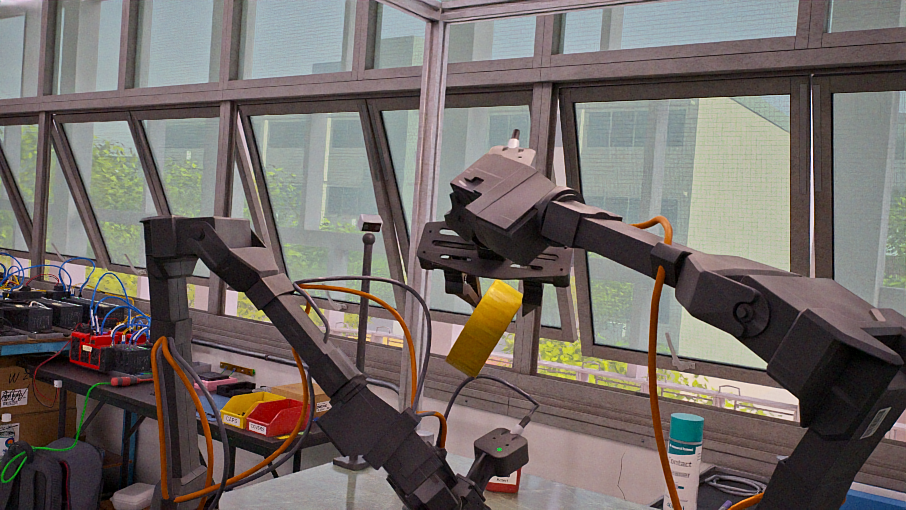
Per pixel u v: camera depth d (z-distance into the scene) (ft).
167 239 2.452
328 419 2.461
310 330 2.546
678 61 6.873
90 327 10.306
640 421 6.971
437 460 2.498
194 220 2.455
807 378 1.299
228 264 2.439
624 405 7.113
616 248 1.757
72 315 10.812
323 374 2.488
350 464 5.200
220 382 9.469
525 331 7.786
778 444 6.329
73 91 21.063
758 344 1.387
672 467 5.238
